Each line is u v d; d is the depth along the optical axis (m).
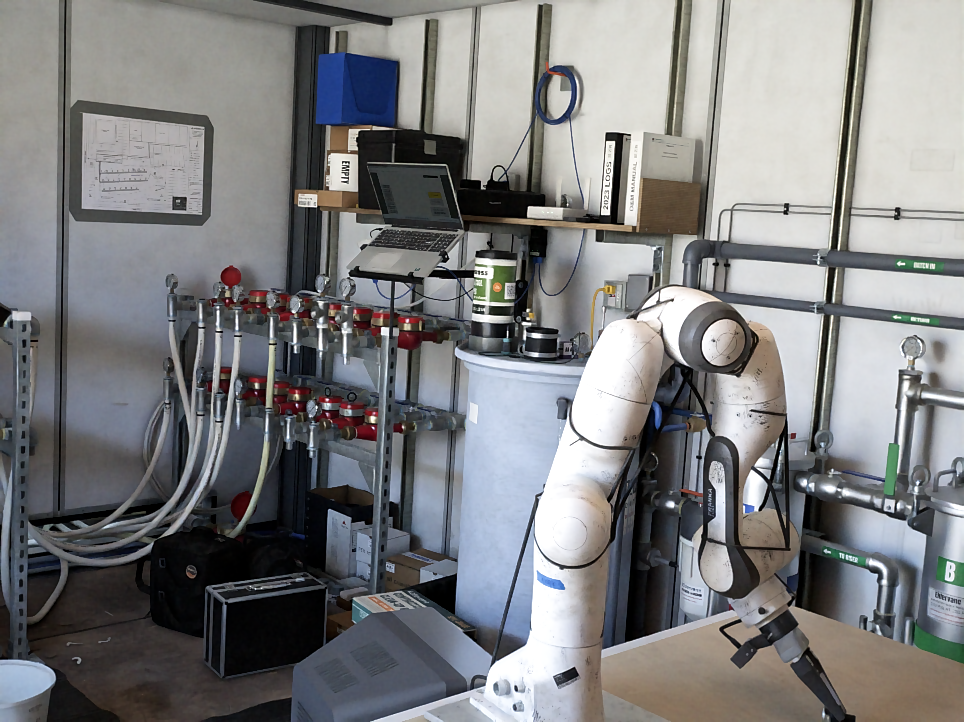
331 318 4.560
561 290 4.298
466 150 4.701
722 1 3.740
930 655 2.194
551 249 4.365
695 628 2.268
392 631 3.253
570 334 4.309
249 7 4.984
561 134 4.303
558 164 4.320
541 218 4.005
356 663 3.119
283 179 5.505
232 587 3.965
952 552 2.815
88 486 5.060
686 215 3.754
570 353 3.763
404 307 4.866
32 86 4.674
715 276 3.805
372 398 5.046
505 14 4.503
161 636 4.251
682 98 3.865
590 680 1.722
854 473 3.109
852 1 3.357
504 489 3.611
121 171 4.967
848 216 3.425
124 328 5.072
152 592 4.338
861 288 3.415
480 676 1.919
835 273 3.430
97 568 4.981
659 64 3.945
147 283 5.115
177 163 5.133
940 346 3.242
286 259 5.575
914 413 3.180
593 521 1.612
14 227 4.700
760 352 1.703
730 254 3.642
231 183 5.324
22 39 4.624
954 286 3.205
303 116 5.441
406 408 4.879
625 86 4.062
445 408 4.870
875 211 3.372
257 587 4.012
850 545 3.475
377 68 4.911
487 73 4.593
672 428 3.531
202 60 5.148
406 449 5.050
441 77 4.805
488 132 4.602
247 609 3.905
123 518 5.764
